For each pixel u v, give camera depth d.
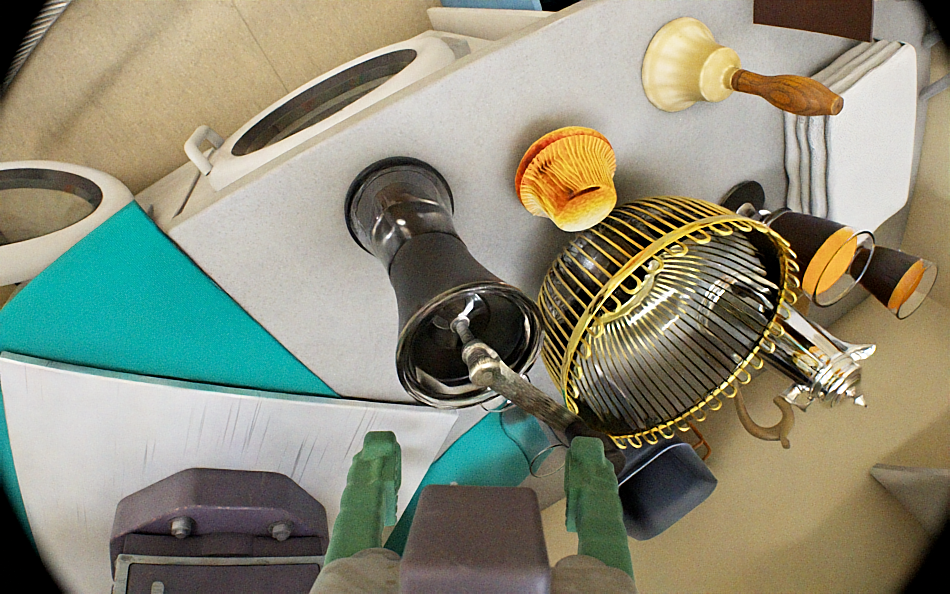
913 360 0.663
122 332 0.337
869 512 0.548
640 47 0.369
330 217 0.355
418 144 0.349
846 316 0.770
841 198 0.469
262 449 0.433
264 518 0.421
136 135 0.994
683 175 0.459
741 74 0.324
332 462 0.476
